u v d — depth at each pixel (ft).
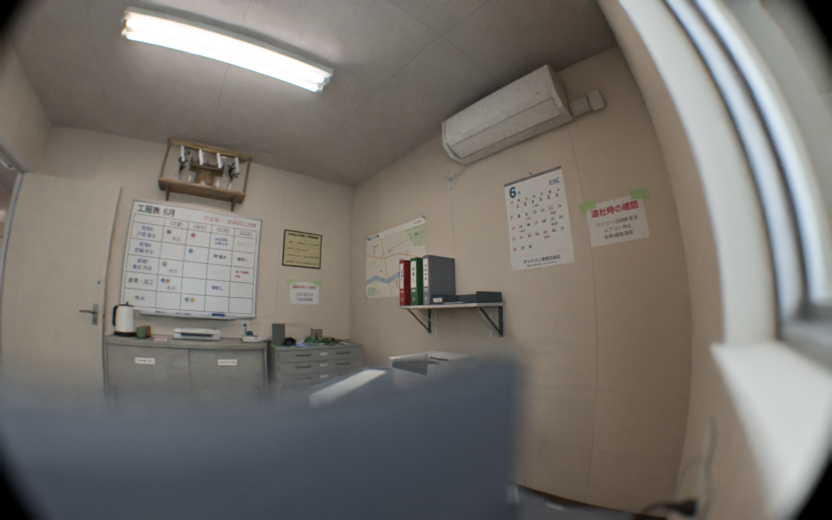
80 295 4.236
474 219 6.172
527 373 4.783
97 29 2.412
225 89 4.972
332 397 0.217
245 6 3.191
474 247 6.093
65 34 2.084
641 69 1.825
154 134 5.886
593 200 4.230
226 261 7.374
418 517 0.234
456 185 6.680
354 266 9.882
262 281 8.038
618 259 3.844
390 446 0.230
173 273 6.335
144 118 5.158
